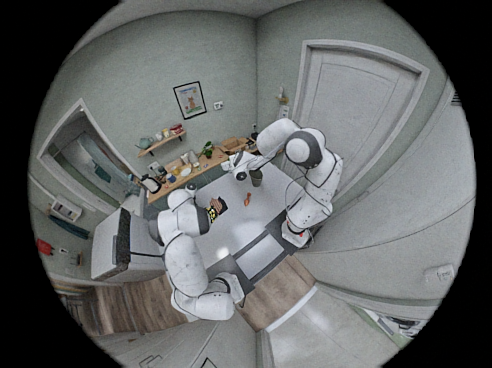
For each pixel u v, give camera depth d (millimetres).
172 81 614
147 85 490
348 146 781
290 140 255
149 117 694
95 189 965
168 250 185
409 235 117
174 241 207
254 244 655
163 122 827
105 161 947
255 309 826
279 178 1071
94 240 388
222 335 351
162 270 860
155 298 737
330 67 485
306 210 367
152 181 884
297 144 241
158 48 309
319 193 309
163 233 221
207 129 1229
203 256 627
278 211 845
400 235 150
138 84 427
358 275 365
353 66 341
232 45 616
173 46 370
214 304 203
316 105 829
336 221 898
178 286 171
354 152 756
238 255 610
